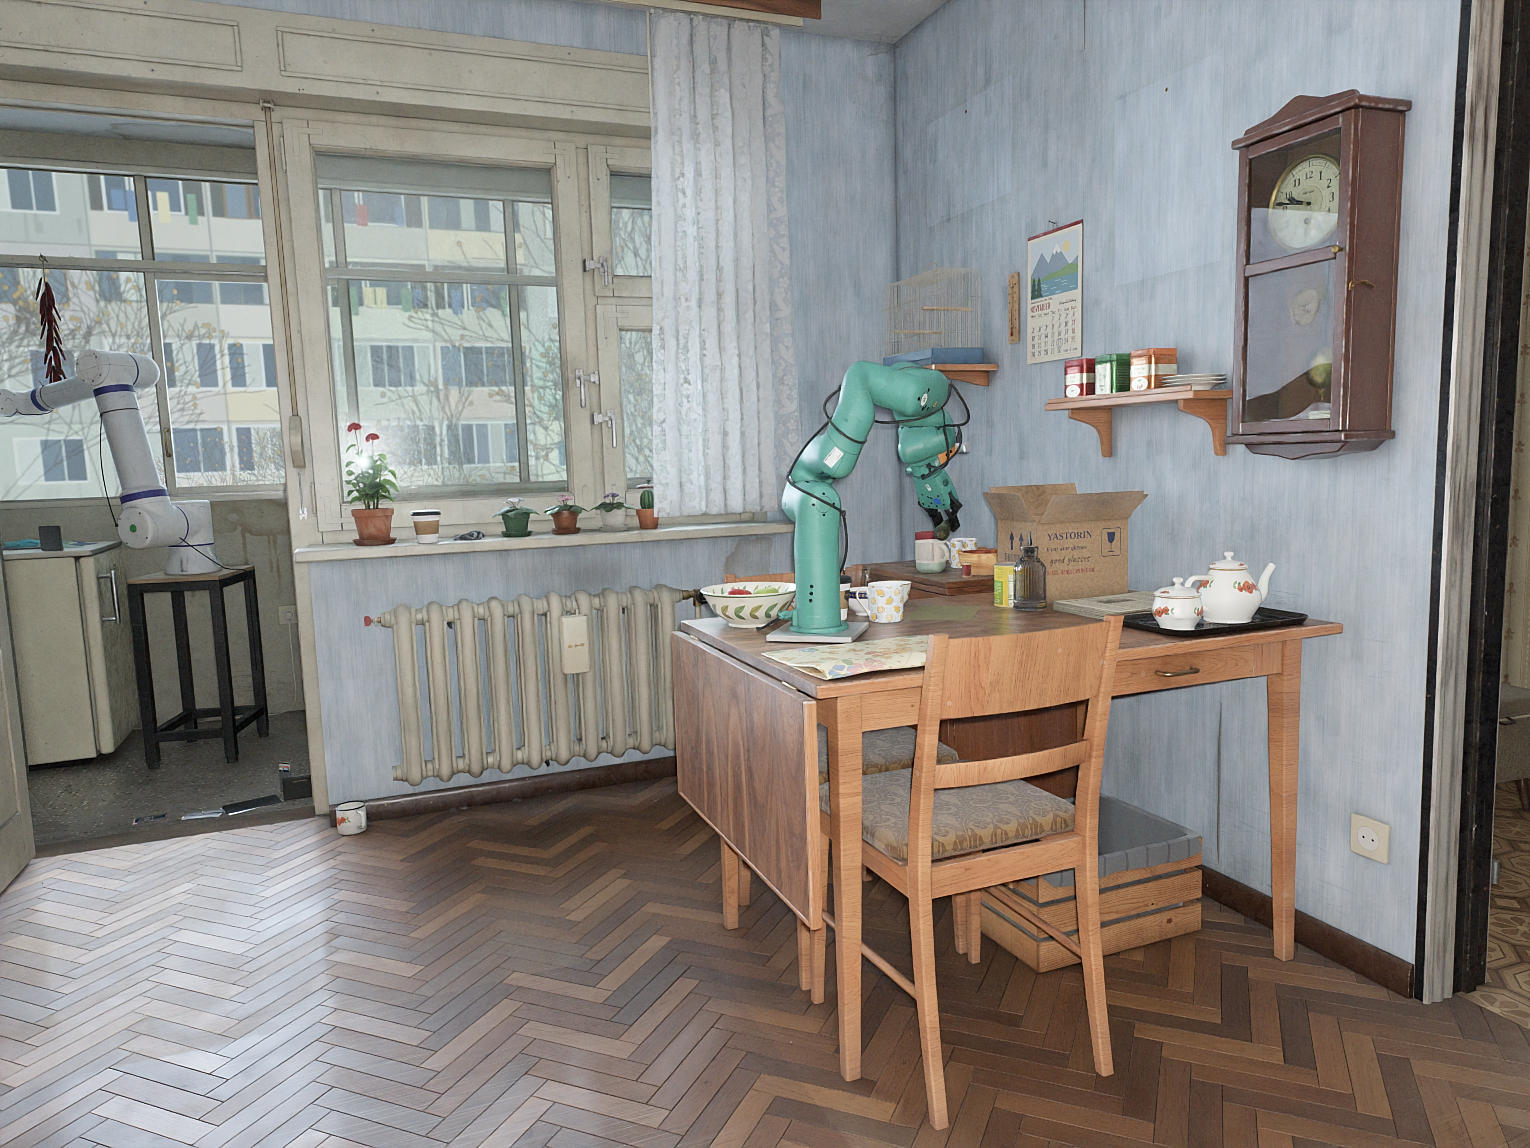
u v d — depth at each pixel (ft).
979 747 9.403
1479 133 6.184
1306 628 6.920
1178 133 8.235
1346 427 6.589
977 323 11.040
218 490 15.367
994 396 10.844
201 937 8.331
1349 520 7.058
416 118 10.832
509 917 8.492
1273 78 7.379
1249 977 7.199
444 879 9.311
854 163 12.232
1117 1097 5.931
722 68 10.672
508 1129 5.808
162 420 15.014
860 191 12.296
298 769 12.868
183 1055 6.664
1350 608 7.101
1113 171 8.949
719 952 7.776
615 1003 7.101
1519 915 8.021
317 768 11.101
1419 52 6.394
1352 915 7.272
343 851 10.076
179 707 15.416
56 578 13.003
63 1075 6.499
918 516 12.512
